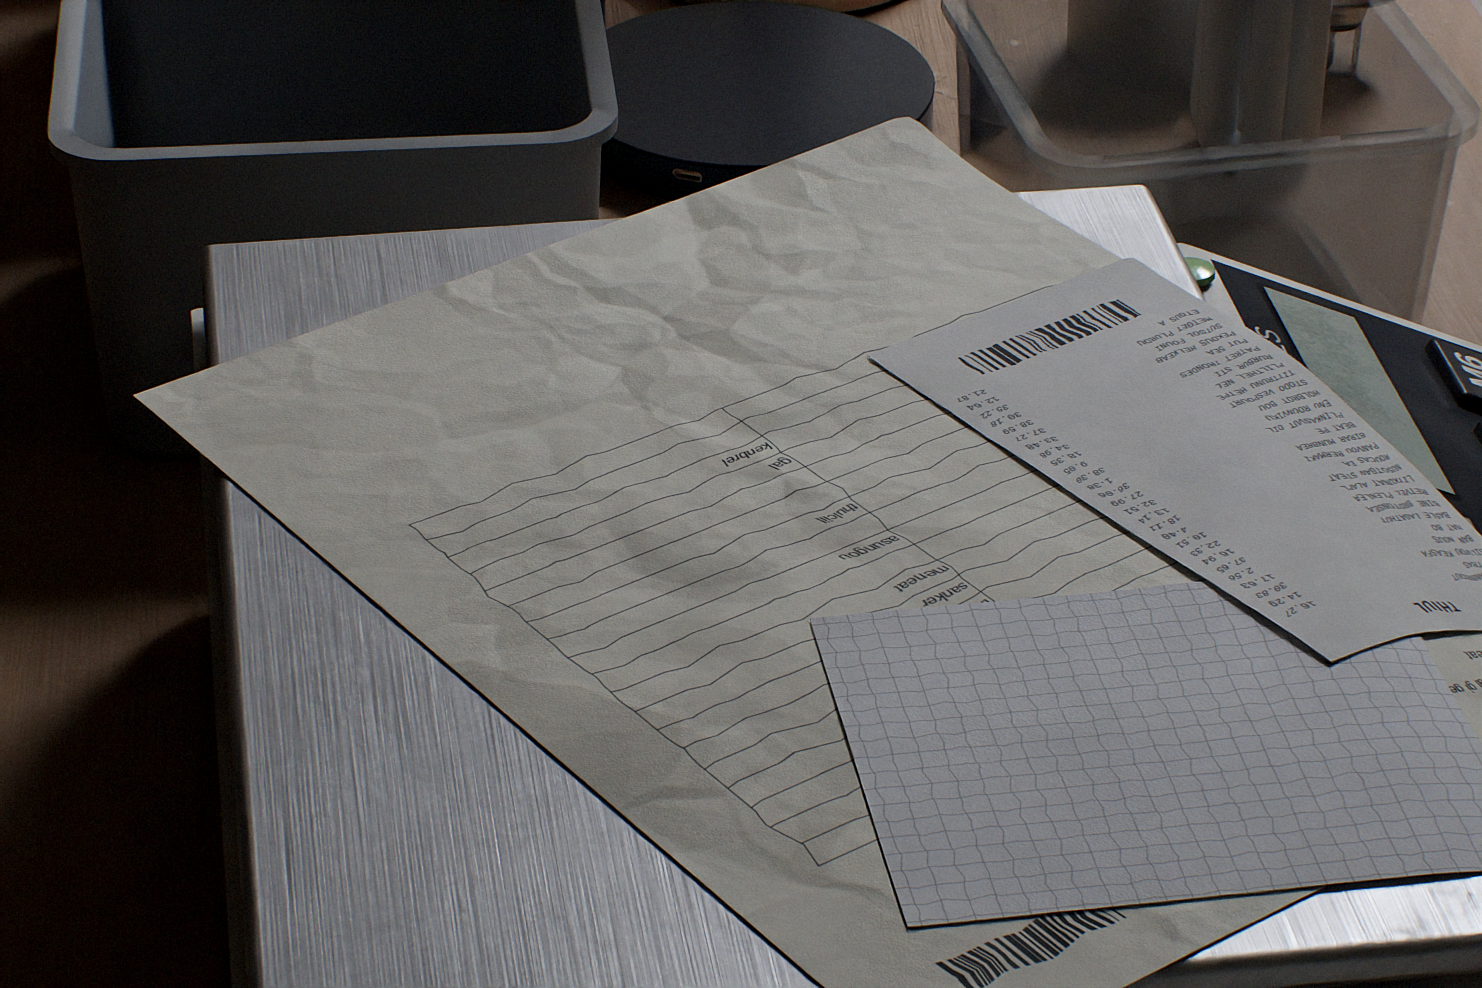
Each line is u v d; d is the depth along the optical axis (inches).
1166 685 29.55
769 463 32.27
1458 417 36.27
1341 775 28.56
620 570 30.89
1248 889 27.43
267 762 28.71
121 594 37.78
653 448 32.46
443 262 35.21
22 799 34.96
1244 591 30.54
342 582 30.75
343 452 32.37
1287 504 31.74
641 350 33.83
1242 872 27.60
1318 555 31.07
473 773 28.61
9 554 38.37
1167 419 32.86
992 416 32.89
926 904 27.26
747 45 46.83
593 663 29.78
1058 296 34.64
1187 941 26.97
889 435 32.67
